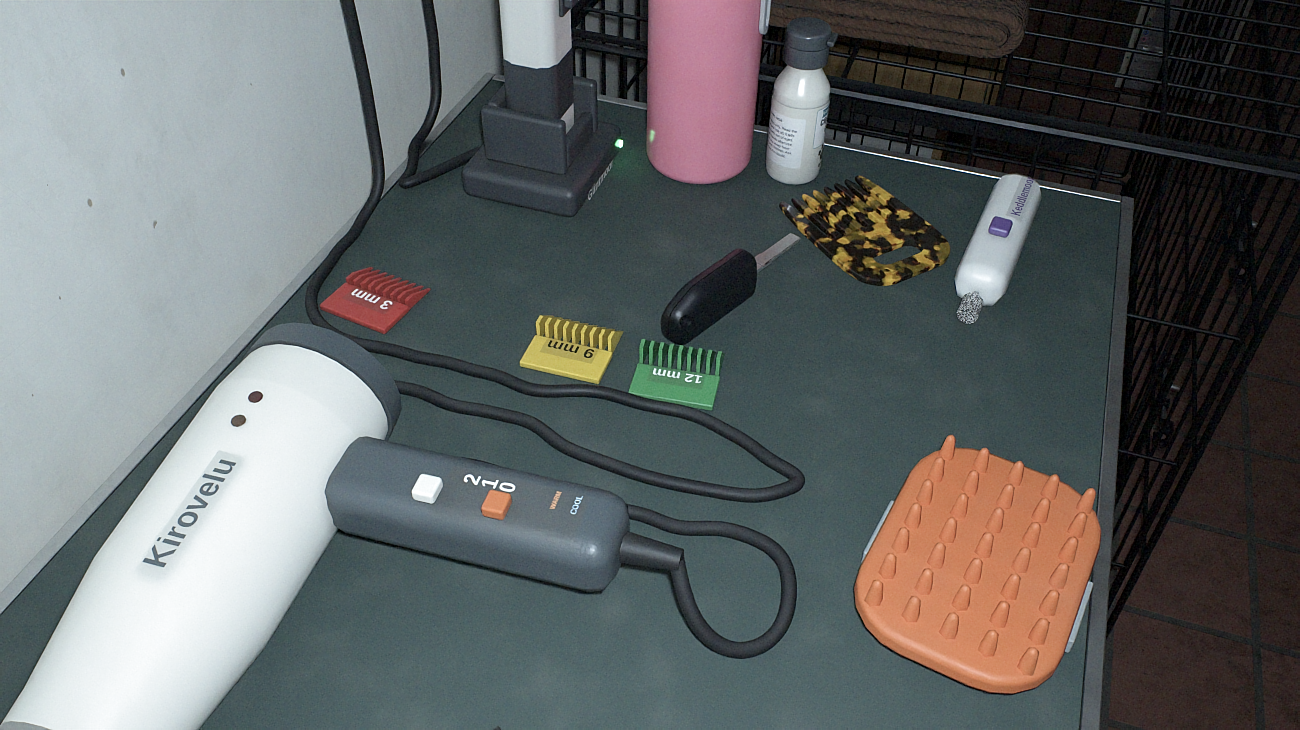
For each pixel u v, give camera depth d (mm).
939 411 597
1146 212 1507
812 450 575
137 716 403
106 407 571
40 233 503
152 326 589
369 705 467
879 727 463
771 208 729
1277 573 1293
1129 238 711
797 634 495
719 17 661
